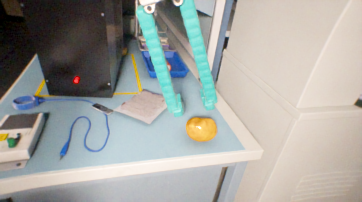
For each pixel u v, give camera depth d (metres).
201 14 1.017
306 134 0.693
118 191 0.709
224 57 1.051
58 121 0.672
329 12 0.543
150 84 0.931
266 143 0.782
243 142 0.685
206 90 0.547
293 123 0.659
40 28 0.642
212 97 0.562
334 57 0.578
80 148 0.590
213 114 0.791
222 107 0.843
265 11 0.759
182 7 0.420
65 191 0.654
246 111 0.892
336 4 0.530
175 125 0.714
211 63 0.944
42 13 0.619
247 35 0.865
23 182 0.511
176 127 0.706
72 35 0.661
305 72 0.611
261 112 0.801
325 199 0.954
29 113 0.690
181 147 0.632
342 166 0.843
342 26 0.534
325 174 0.838
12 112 0.686
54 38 0.662
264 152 0.795
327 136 0.724
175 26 1.408
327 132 0.713
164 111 0.774
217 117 0.778
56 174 0.522
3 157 0.523
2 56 2.779
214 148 0.644
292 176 0.803
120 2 0.947
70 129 0.641
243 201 0.946
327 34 0.547
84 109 0.736
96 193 0.690
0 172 0.512
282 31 0.687
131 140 0.635
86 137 0.627
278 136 0.723
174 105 0.572
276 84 0.721
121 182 0.691
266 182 0.792
